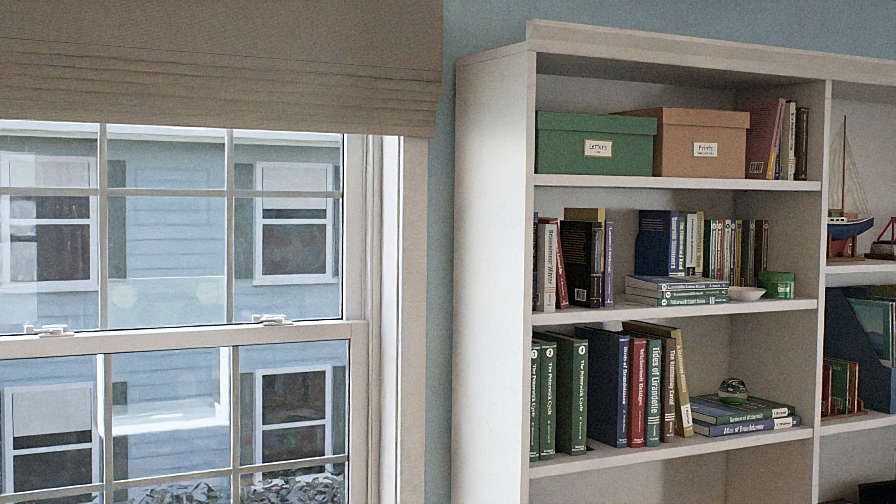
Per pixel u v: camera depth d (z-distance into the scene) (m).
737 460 2.486
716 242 2.305
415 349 2.097
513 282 1.907
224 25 1.832
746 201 2.446
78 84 1.732
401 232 2.070
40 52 1.686
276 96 1.901
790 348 2.327
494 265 1.970
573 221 2.043
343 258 2.177
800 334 2.300
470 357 2.063
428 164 2.105
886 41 2.756
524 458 1.896
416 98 2.035
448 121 2.122
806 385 2.286
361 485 2.174
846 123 2.661
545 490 2.262
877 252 2.568
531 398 1.941
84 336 1.884
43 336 1.854
